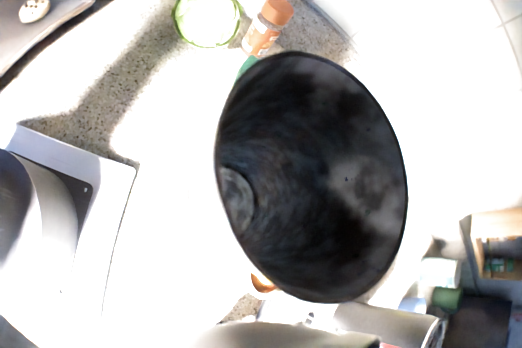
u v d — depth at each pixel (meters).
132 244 0.198
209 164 0.060
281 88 0.098
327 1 0.239
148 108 0.227
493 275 0.371
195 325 0.210
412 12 0.182
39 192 0.100
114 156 0.203
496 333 0.352
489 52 0.145
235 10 0.212
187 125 0.247
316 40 0.298
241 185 0.262
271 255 0.145
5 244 0.069
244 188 0.263
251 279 0.206
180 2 0.189
